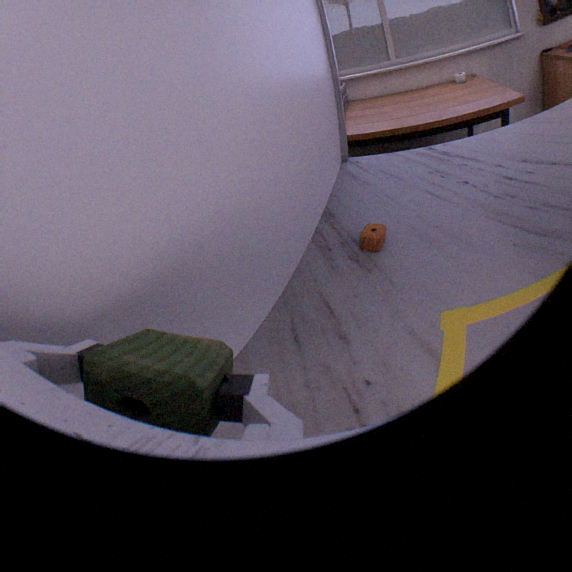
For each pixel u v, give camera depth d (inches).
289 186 13.70
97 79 5.98
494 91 31.62
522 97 22.55
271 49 15.32
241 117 10.94
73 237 4.11
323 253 13.27
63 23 5.53
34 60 4.75
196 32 9.71
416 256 8.88
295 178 14.67
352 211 17.37
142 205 5.91
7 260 2.69
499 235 5.48
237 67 11.59
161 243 5.90
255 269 9.03
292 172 14.43
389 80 65.24
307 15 25.41
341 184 22.87
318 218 17.59
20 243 3.12
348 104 68.34
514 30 40.86
